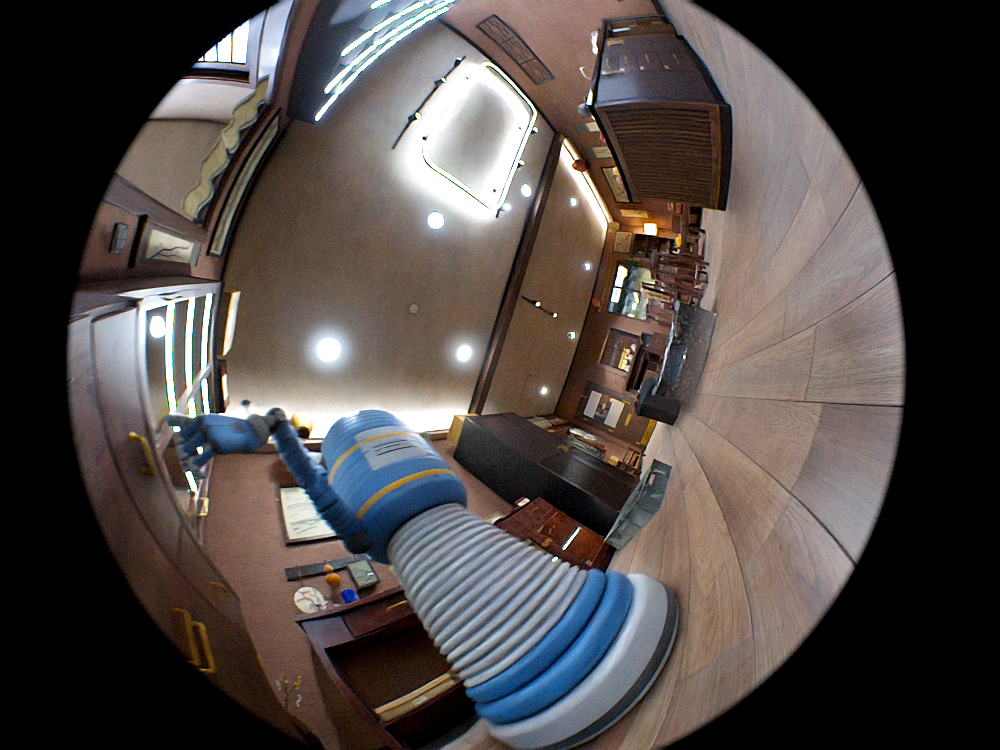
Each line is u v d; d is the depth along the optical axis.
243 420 0.366
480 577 0.390
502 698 0.132
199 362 0.631
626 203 4.342
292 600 0.552
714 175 0.662
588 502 1.694
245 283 1.210
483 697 0.139
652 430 4.640
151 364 0.234
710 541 0.284
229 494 0.883
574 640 0.213
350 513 0.512
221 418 0.295
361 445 0.717
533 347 4.578
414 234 2.220
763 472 0.218
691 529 0.424
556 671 0.152
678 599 0.232
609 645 0.174
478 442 2.579
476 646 0.249
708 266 1.865
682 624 0.150
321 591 0.718
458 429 2.910
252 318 1.350
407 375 2.769
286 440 0.460
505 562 0.435
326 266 1.718
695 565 0.275
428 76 1.288
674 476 0.980
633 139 0.798
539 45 1.049
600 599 0.295
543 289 4.218
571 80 1.602
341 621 0.478
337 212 1.582
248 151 0.520
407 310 2.497
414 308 2.513
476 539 0.505
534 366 4.837
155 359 0.249
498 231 3.009
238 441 0.312
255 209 1.023
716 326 1.122
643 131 0.696
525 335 4.255
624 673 0.102
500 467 2.346
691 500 0.558
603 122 0.772
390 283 2.245
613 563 1.080
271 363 1.588
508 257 3.318
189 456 0.186
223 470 1.011
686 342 1.386
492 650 0.234
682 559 0.355
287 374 1.733
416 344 2.726
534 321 4.325
